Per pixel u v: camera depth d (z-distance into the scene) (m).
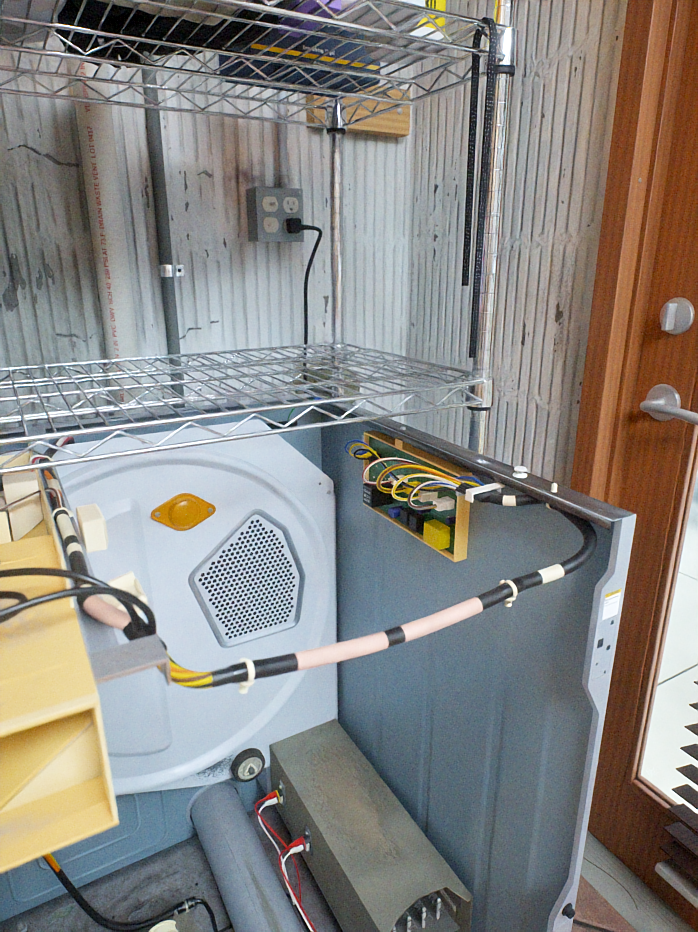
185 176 1.212
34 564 0.508
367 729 1.202
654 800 1.168
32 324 1.152
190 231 1.245
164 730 1.075
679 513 1.032
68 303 1.172
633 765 1.200
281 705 1.186
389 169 1.422
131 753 1.054
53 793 0.398
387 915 0.907
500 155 0.782
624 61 0.908
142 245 1.208
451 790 0.967
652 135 0.925
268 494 1.059
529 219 1.161
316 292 1.416
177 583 1.021
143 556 0.974
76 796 0.396
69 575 0.426
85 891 1.179
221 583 1.150
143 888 1.182
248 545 1.070
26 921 1.126
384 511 0.987
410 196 1.463
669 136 0.932
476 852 0.933
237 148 1.246
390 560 1.020
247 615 1.108
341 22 0.632
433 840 1.043
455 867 0.994
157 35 0.762
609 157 0.953
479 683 0.859
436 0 0.777
